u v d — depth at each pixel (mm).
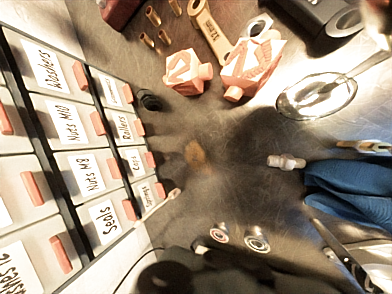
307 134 125
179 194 246
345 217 120
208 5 144
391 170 86
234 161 171
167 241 309
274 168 148
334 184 97
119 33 228
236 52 101
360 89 102
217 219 211
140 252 325
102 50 266
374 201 78
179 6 155
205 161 196
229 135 167
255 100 142
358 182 88
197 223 238
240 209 184
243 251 198
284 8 109
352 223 123
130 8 190
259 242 168
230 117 160
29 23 235
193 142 199
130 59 229
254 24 117
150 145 257
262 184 159
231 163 174
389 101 96
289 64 120
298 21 107
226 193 190
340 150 116
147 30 195
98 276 239
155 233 330
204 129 184
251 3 124
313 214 138
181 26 166
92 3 248
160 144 240
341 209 112
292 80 122
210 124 177
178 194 235
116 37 235
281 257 168
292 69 120
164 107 214
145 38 180
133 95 248
